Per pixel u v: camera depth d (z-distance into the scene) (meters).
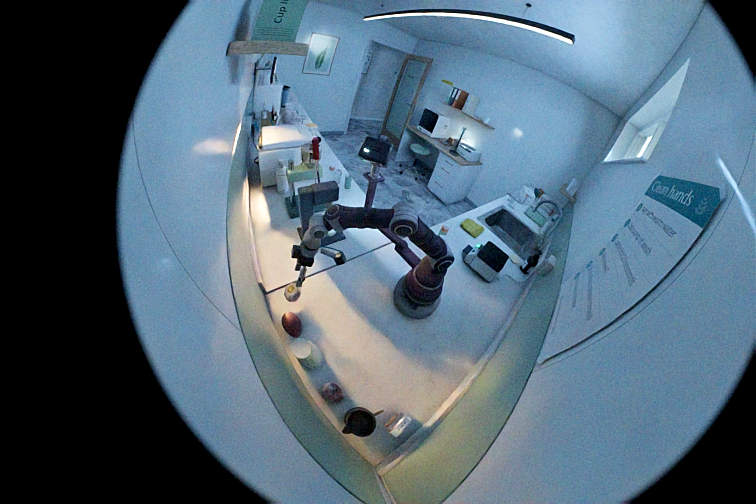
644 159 0.409
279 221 0.620
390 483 0.124
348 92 3.057
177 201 0.056
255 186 0.660
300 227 0.639
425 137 2.939
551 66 1.729
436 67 3.128
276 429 0.062
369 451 0.225
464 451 0.168
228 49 0.115
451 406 0.368
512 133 2.661
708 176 0.106
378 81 4.374
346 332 0.470
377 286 0.642
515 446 0.128
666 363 0.066
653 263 0.179
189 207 0.081
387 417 0.324
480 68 2.648
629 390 0.084
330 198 0.598
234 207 0.306
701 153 0.130
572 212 1.379
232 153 0.332
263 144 0.573
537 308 0.559
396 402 0.369
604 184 0.871
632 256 0.251
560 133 2.239
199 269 0.083
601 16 0.494
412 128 3.089
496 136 2.828
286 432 0.073
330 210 0.340
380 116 5.240
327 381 0.334
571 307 0.354
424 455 0.202
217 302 0.102
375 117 5.136
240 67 0.272
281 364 0.227
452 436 0.233
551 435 0.111
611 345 0.163
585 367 0.175
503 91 2.553
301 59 1.952
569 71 1.550
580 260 0.530
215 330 0.073
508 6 0.936
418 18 1.892
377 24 2.390
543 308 0.511
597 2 0.410
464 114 2.782
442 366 0.507
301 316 0.431
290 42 0.222
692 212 0.129
